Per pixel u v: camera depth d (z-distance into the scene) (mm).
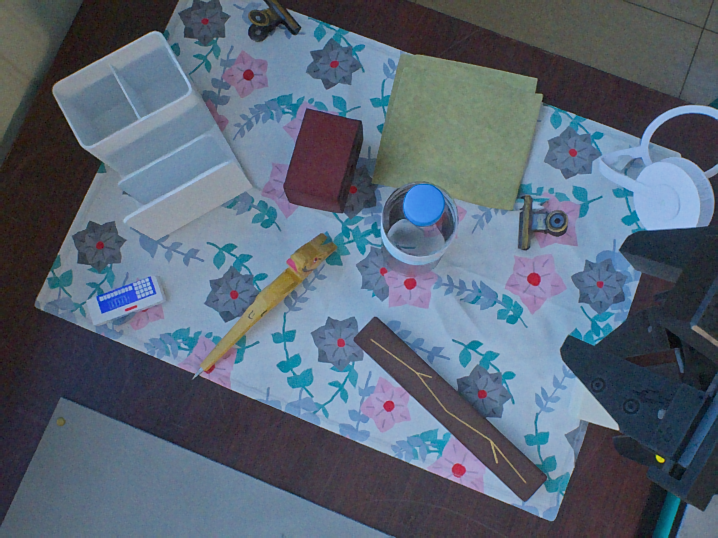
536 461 574
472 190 603
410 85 623
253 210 612
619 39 1423
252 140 622
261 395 587
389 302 597
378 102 625
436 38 634
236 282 603
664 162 556
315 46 635
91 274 606
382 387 586
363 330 574
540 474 553
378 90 627
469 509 570
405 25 637
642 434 319
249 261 605
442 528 568
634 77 1410
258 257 606
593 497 570
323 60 633
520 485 552
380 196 612
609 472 573
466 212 608
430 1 1445
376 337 572
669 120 618
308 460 579
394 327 594
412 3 641
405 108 620
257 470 579
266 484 573
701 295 251
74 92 567
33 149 626
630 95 622
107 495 574
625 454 542
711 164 611
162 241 609
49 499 575
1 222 616
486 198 600
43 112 631
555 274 598
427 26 636
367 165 616
